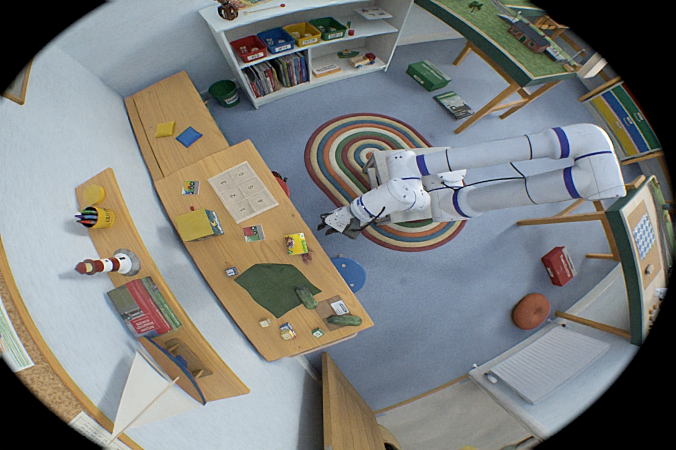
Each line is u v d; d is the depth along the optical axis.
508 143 0.559
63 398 0.228
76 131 0.674
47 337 0.296
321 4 0.795
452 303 1.535
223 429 0.497
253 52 1.058
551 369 1.009
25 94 0.413
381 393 1.484
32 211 0.406
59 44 0.579
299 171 1.601
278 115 1.633
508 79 1.325
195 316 0.834
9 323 0.232
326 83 1.647
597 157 0.408
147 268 0.566
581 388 0.760
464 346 1.509
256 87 1.424
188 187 1.043
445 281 1.547
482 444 1.410
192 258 1.103
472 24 0.797
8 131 0.365
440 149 1.245
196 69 1.277
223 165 1.075
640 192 0.735
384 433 1.321
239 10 0.787
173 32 0.891
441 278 1.549
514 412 0.885
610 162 0.387
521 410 0.867
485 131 1.627
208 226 0.921
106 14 0.571
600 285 1.488
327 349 1.515
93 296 0.476
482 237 1.568
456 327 1.522
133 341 0.501
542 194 0.585
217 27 0.780
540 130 1.634
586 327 1.200
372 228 1.572
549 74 0.777
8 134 0.365
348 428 0.844
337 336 1.019
